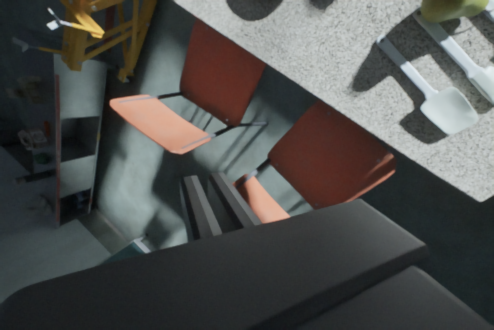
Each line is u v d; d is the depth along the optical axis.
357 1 0.431
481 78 0.381
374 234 0.058
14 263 2.107
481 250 1.091
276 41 0.520
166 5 1.447
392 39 0.425
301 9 0.477
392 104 0.456
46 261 2.214
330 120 0.791
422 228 1.173
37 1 2.020
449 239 1.134
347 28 0.450
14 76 2.656
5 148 2.915
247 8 0.527
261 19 0.520
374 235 0.057
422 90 0.421
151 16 1.480
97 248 2.500
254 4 0.517
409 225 1.197
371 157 0.768
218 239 0.051
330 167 0.846
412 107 0.443
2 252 2.130
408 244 0.055
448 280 1.200
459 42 0.388
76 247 2.415
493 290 1.126
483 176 0.430
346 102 0.494
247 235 0.053
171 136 0.758
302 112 1.266
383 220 0.064
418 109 0.440
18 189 2.605
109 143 2.250
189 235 0.081
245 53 0.855
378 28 0.429
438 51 0.402
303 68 0.512
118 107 0.768
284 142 0.894
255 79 0.864
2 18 2.354
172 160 1.897
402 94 0.444
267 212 0.748
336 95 0.499
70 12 1.193
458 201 1.066
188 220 0.078
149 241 2.512
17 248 2.196
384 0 0.413
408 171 1.117
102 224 2.727
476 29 0.376
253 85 0.876
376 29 0.431
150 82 1.727
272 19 0.509
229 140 1.559
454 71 0.401
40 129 1.828
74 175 2.184
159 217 2.265
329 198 0.885
